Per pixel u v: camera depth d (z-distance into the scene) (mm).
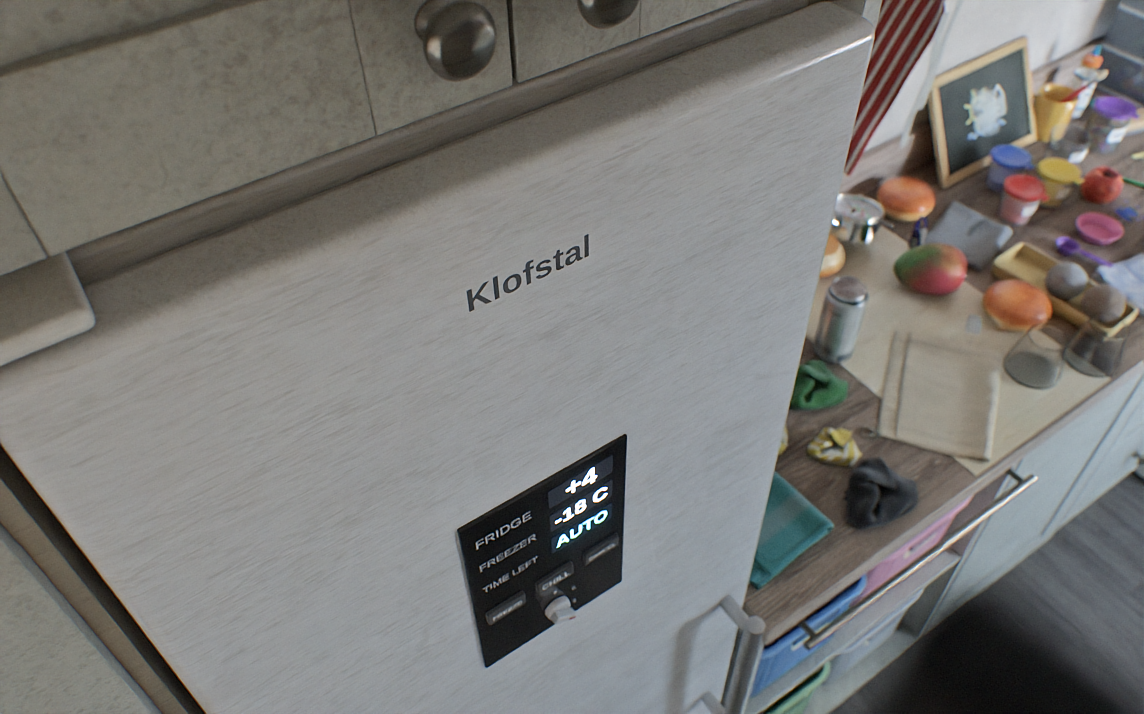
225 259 433
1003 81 1886
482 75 436
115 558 475
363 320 475
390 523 595
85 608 524
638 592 902
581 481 698
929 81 1473
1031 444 1423
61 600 495
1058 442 1632
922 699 54
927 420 1445
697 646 1107
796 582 1262
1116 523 2364
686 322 656
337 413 505
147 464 450
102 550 467
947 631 53
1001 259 1680
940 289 1604
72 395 402
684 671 1136
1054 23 1942
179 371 427
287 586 572
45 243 363
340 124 408
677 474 794
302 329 455
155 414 434
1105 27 2086
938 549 1371
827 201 667
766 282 686
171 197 382
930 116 1813
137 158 364
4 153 335
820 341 1516
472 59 388
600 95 525
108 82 341
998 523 1731
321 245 440
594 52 467
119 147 358
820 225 682
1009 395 1483
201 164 381
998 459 1396
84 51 331
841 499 1354
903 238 1763
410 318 494
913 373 1515
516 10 425
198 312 416
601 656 947
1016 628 53
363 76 400
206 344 427
